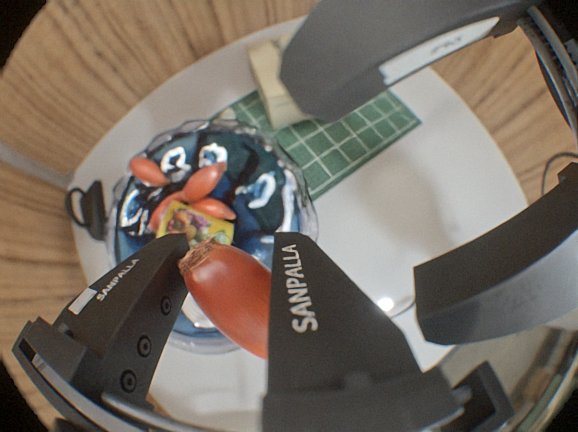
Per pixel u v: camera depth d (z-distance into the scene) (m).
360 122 0.422
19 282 0.119
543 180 0.141
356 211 0.388
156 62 0.383
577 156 0.060
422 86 0.453
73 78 0.214
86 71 0.234
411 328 0.344
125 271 0.062
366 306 0.053
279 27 0.500
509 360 0.915
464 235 0.377
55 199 0.334
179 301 0.078
